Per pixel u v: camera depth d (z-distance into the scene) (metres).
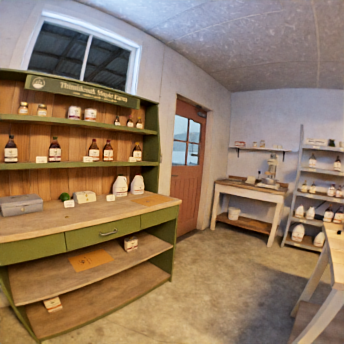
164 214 1.301
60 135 1.072
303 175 2.293
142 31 1.386
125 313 1.075
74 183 1.202
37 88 0.776
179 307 1.188
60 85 0.874
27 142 0.910
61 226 0.724
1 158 0.796
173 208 1.371
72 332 0.784
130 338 0.842
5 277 0.603
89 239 0.862
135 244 1.321
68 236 0.770
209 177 2.723
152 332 0.918
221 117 2.783
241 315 1.065
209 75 2.366
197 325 0.995
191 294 1.352
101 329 0.878
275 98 2.471
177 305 1.211
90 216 0.894
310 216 1.951
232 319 1.033
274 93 2.468
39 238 0.660
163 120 1.812
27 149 0.918
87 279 0.900
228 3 0.898
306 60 1.397
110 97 1.149
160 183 1.919
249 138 2.854
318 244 1.841
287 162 2.455
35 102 0.896
